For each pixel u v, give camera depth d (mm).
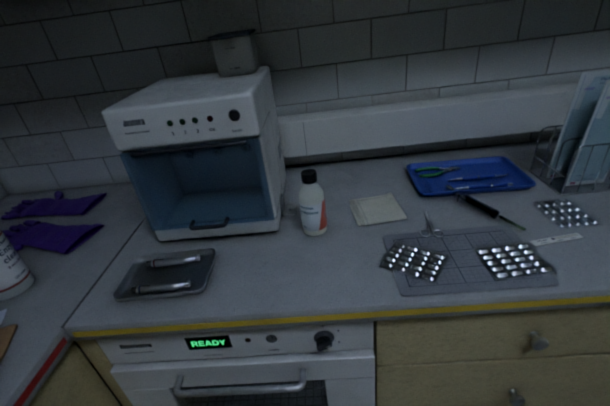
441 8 888
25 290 733
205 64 969
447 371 706
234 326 618
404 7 886
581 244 651
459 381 723
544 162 847
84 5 898
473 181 893
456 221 761
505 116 955
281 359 678
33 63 980
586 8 878
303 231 800
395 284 621
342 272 665
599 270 591
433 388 739
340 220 820
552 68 956
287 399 918
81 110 1046
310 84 992
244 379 706
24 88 1014
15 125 1075
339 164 1094
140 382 719
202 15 905
